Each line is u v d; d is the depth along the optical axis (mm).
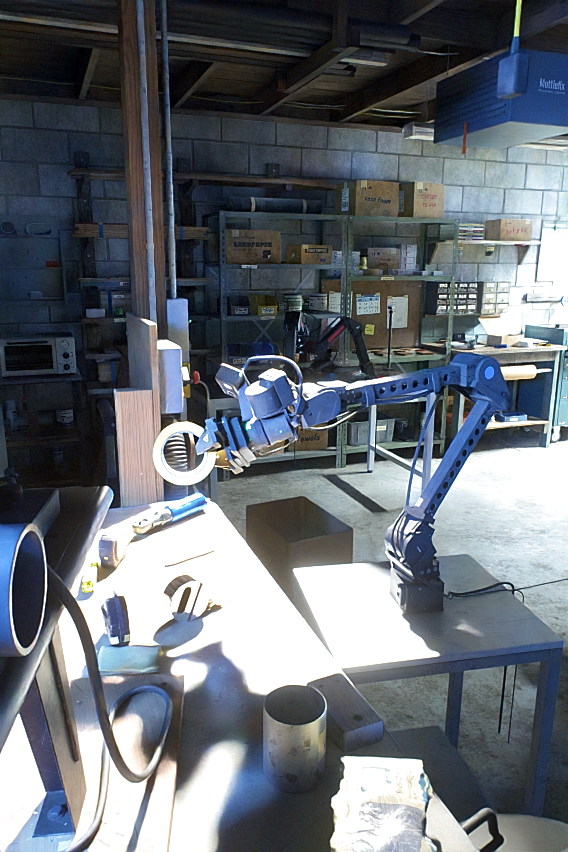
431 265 5283
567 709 2238
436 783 1507
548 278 5716
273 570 2493
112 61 3801
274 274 4828
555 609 2886
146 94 1721
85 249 4254
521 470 4833
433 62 3592
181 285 4245
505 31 3048
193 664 973
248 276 4762
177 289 4600
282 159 4654
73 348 4083
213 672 954
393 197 4596
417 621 1346
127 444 1605
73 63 3839
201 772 767
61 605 439
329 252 4525
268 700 768
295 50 2394
